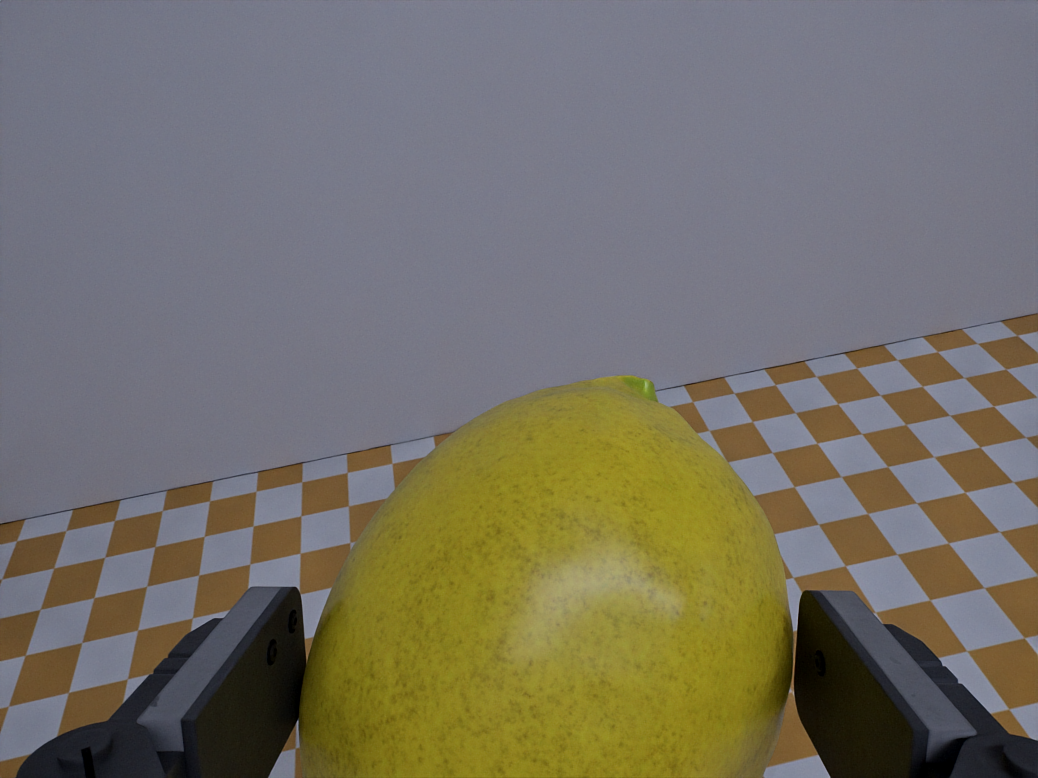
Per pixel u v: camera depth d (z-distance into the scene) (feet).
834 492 1.743
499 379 1.920
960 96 1.661
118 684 1.549
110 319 1.610
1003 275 2.026
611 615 0.325
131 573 1.756
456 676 0.321
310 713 0.368
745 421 1.937
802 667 0.394
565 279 1.765
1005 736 0.267
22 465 1.807
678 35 1.459
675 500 0.358
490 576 0.332
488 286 1.736
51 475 1.842
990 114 1.704
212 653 0.330
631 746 0.316
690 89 1.532
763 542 0.387
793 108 1.602
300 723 0.380
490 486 0.359
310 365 1.782
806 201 1.756
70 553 1.819
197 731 0.287
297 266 1.613
